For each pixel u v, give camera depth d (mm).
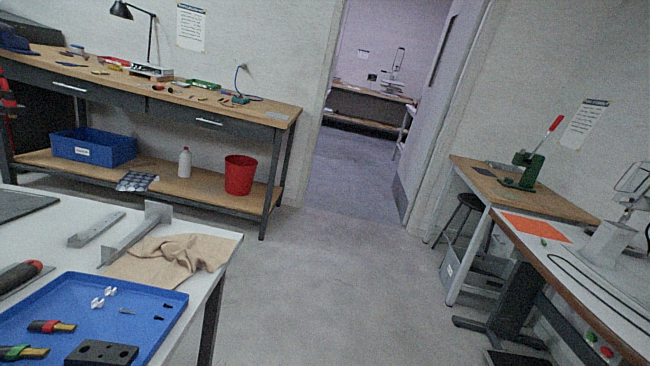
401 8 6349
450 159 2884
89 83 2247
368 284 2336
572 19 2486
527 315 2070
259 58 2747
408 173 3488
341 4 2546
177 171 2868
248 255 2350
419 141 3362
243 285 2072
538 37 2528
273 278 2185
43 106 2781
